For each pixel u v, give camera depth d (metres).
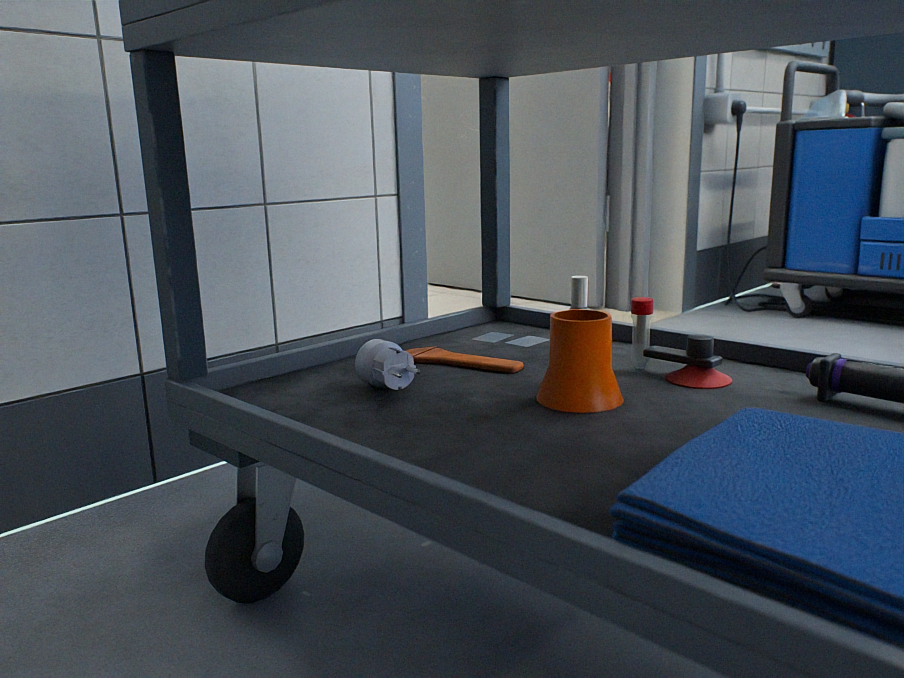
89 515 0.940
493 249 0.973
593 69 1.920
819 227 1.800
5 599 0.765
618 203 1.992
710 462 0.464
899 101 1.928
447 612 0.721
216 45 0.616
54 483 0.931
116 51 0.909
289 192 1.104
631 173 1.937
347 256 1.195
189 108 0.981
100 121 0.908
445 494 0.465
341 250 1.185
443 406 0.674
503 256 0.981
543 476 0.524
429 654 0.662
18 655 0.678
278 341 1.128
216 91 1.004
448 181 2.359
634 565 0.377
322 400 0.699
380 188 1.221
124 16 0.632
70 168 0.892
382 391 0.721
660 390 0.703
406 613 0.722
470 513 0.452
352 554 0.830
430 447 0.581
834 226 1.777
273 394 0.720
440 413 0.656
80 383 0.935
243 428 0.623
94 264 0.926
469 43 0.638
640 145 1.918
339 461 0.537
